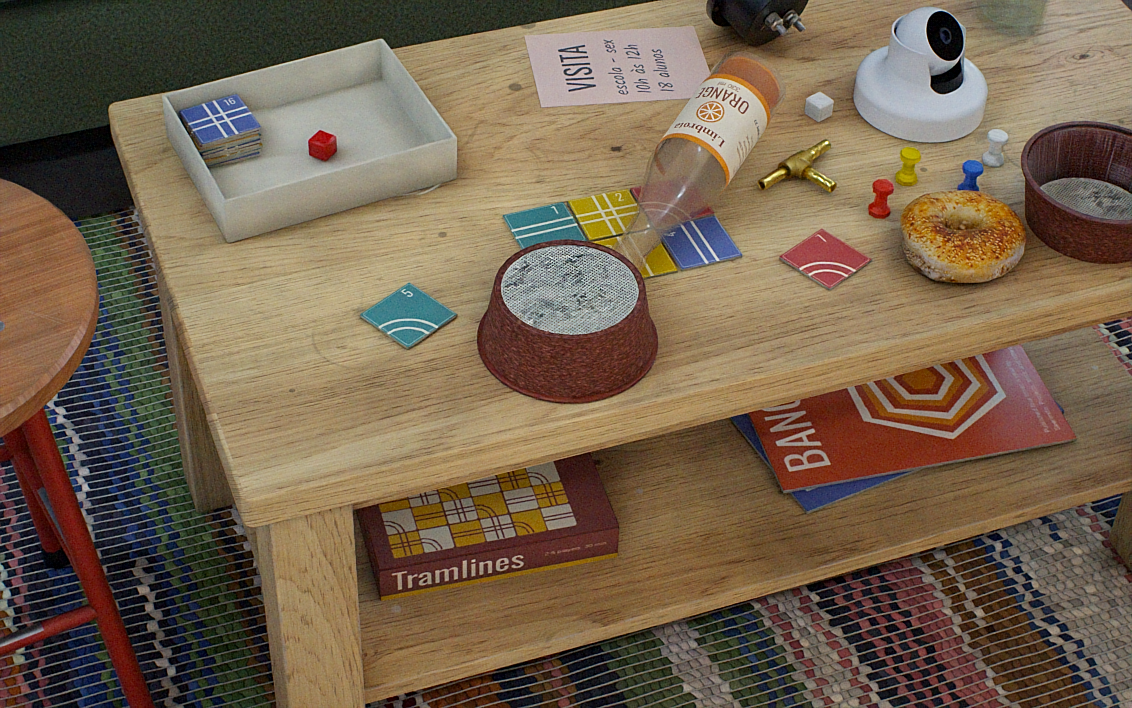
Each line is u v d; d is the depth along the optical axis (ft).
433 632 5.368
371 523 5.472
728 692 5.804
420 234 5.088
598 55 5.684
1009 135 5.482
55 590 5.988
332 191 5.087
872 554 5.630
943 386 6.086
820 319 4.904
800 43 5.767
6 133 6.801
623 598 5.477
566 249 4.816
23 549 6.100
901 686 5.834
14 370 4.516
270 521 4.480
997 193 5.292
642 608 5.453
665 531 5.660
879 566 6.175
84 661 5.798
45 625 5.159
